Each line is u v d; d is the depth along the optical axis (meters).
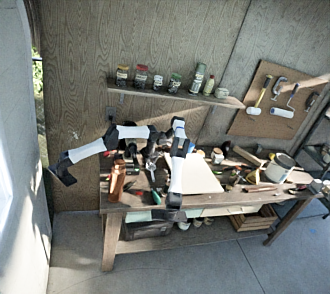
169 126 1.654
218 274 1.858
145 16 1.148
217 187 1.355
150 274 1.728
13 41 0.730
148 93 1.258
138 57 1.281
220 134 1.843
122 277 1.653
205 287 1.736
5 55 0.665
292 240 2.370
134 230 1.632
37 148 1.205
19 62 0.808
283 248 2.249
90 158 1.656
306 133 2.140
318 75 1.703
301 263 2.132
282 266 2.055
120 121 1.520
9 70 0.712
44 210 1.468
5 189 0.719
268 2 1.247
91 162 1.683
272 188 1.559
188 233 1.908
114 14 1.102
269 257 2.117
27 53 0.868
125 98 1.422
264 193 1.524
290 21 1.356
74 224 1.922
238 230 2.025
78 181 1.772
